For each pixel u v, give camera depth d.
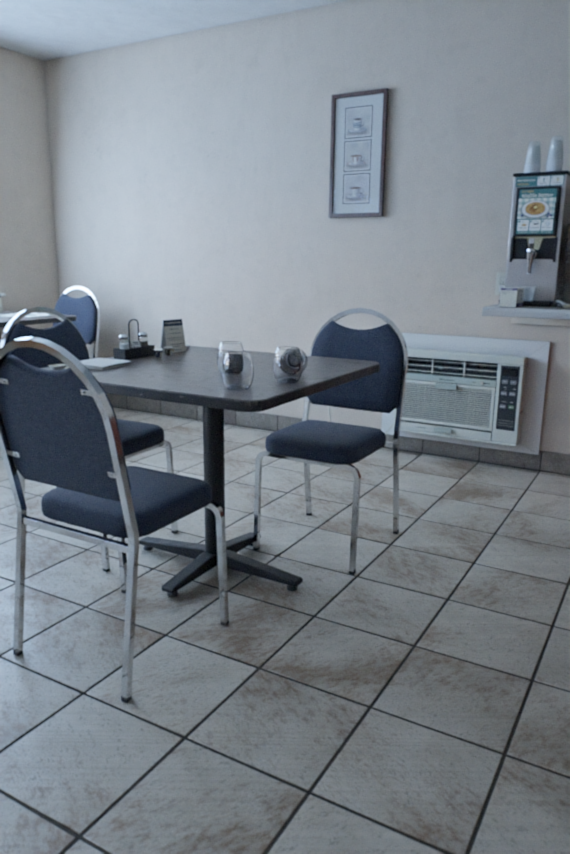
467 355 3.708
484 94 3.496
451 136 3.618
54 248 5.223
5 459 1.829
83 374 1.541
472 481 3.542
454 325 3.812
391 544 2.743
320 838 1.336
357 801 1.428
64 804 1.414
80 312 4.851
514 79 3.413
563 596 2.325
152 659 1.932
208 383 2.012
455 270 3.748
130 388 1.959
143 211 4.748
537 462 3.724
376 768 1.522
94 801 1.422
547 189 3.153
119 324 5.070
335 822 1.375
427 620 2.157
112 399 5.249
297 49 3.951
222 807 1.410
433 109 3.637
